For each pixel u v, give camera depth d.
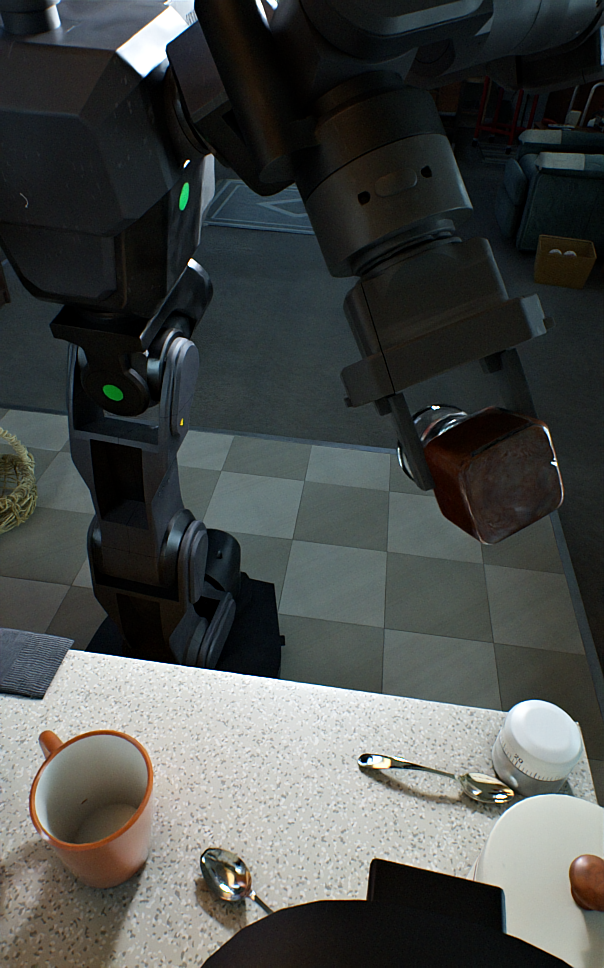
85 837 0.491
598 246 4.096
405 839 0.508
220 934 0.452
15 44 0.578
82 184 0.624
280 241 4.273
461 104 5.799
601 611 1.888
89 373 0.888
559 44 0.451
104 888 0.470
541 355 3.164
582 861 0.365
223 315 3.336
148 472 0.954
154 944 0.445
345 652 1.728
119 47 0.571
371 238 0.337
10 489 2.178
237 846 0.498
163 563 1.064
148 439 0.951
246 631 1.558
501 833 0.397
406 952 0.207
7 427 2.458
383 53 0.334
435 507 2.220
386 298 0.353
